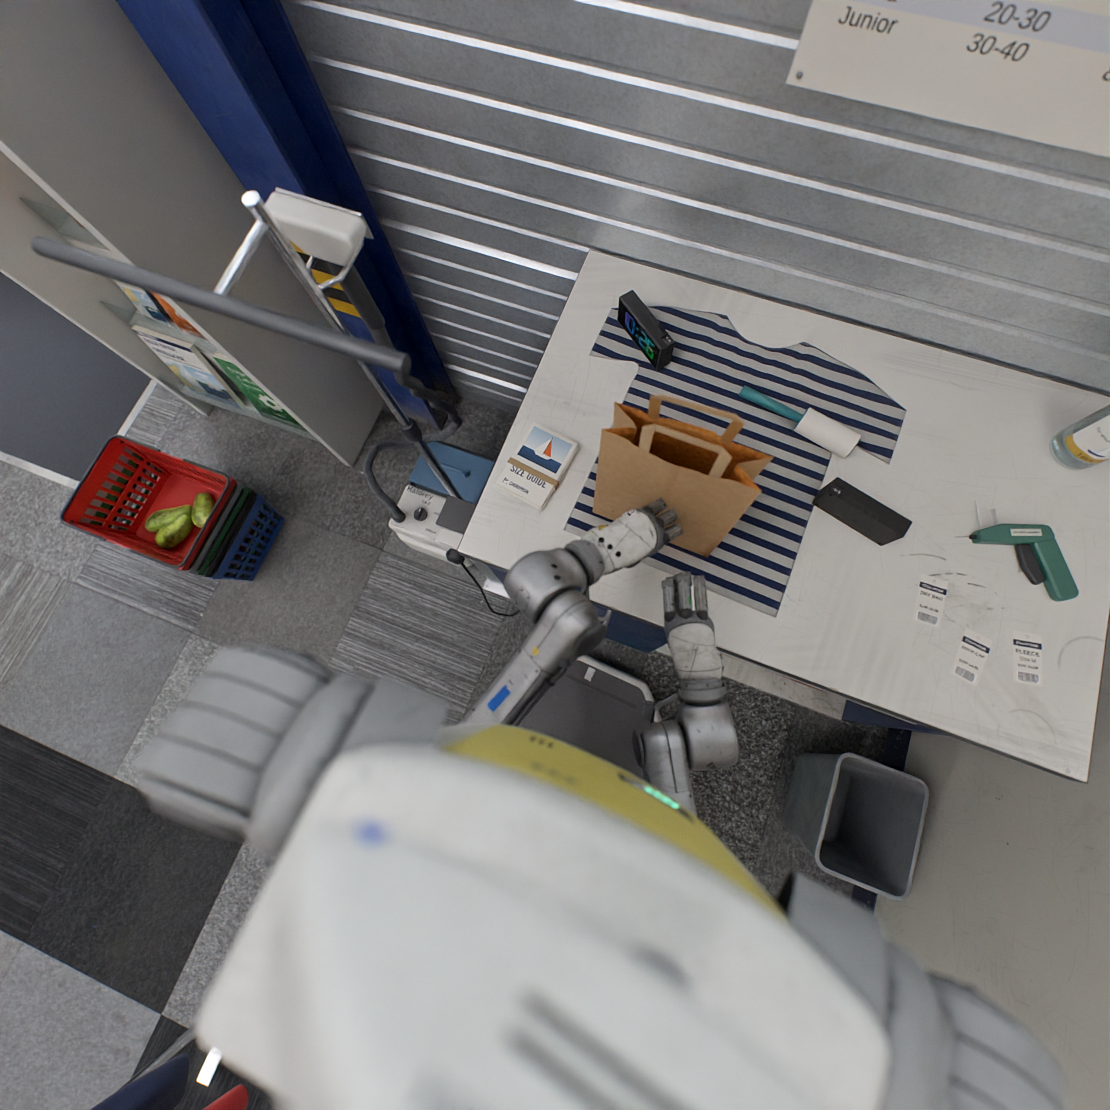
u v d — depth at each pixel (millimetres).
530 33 784
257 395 1741
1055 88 627
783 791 1663
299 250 1238
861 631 903
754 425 1004
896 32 632
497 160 1007
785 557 938
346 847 138
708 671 754
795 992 250
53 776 1752
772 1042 246
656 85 790
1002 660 883
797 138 785
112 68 898
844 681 883
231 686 340
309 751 314
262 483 1994
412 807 277
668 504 815
